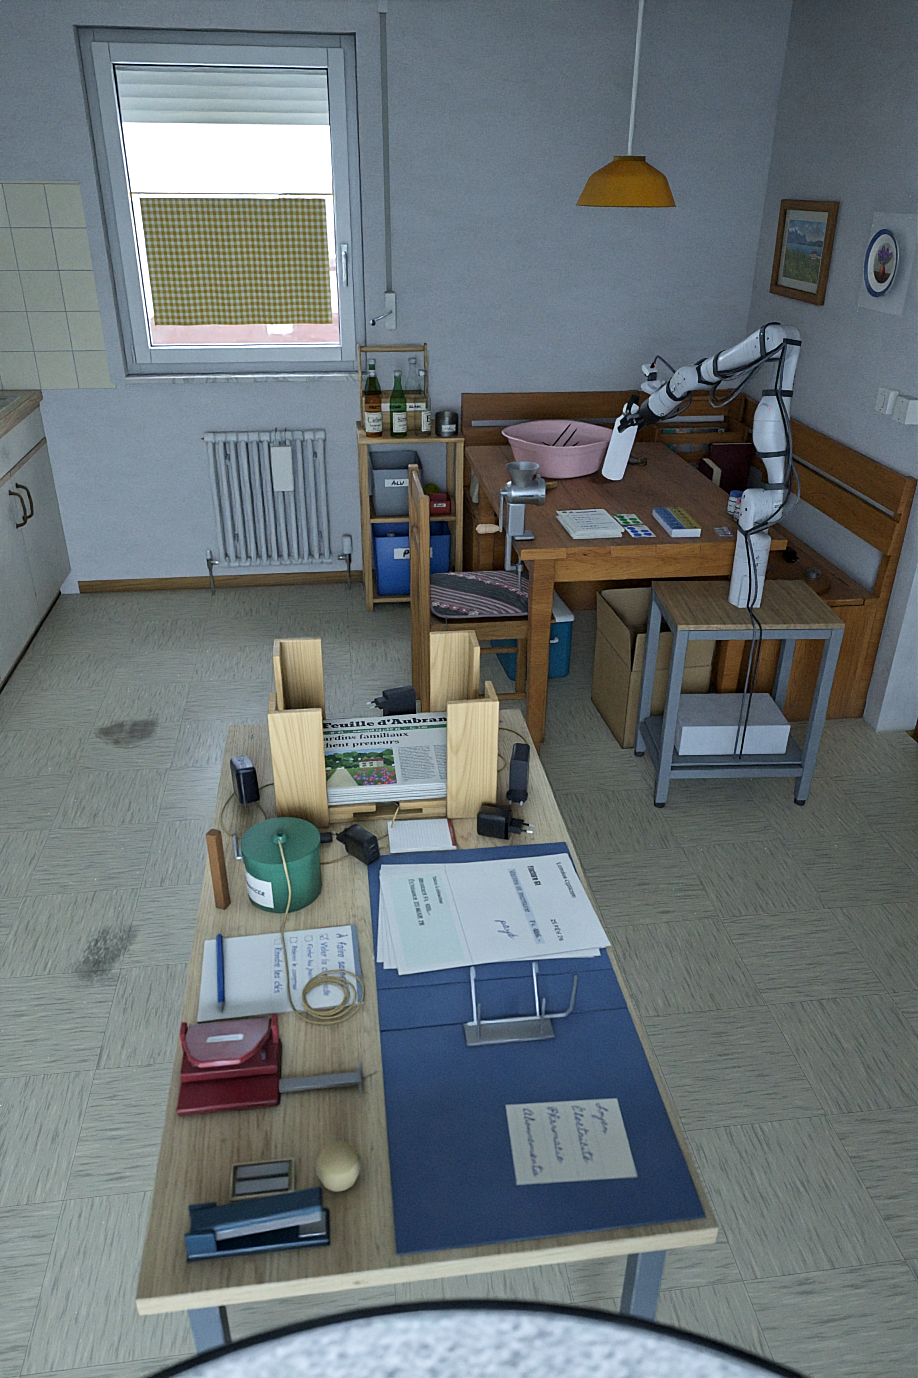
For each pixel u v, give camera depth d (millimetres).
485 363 4145
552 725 3364
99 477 4159
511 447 3463
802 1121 1958
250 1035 1111
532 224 3912
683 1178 1032
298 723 1486
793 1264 1699
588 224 3939
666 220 3970
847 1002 2242
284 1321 1608
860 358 3333
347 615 4191
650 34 3656
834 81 3403
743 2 3646
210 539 4350
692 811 2914
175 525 4300
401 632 4039
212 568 4415
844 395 3449
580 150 3809
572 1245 969
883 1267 1696
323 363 4126
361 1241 970
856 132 3283
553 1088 1132
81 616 4157
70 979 2285
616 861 2697
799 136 3670
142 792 2979
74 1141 1903
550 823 1601
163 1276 938
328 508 4353
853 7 3260
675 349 4221
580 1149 1061
